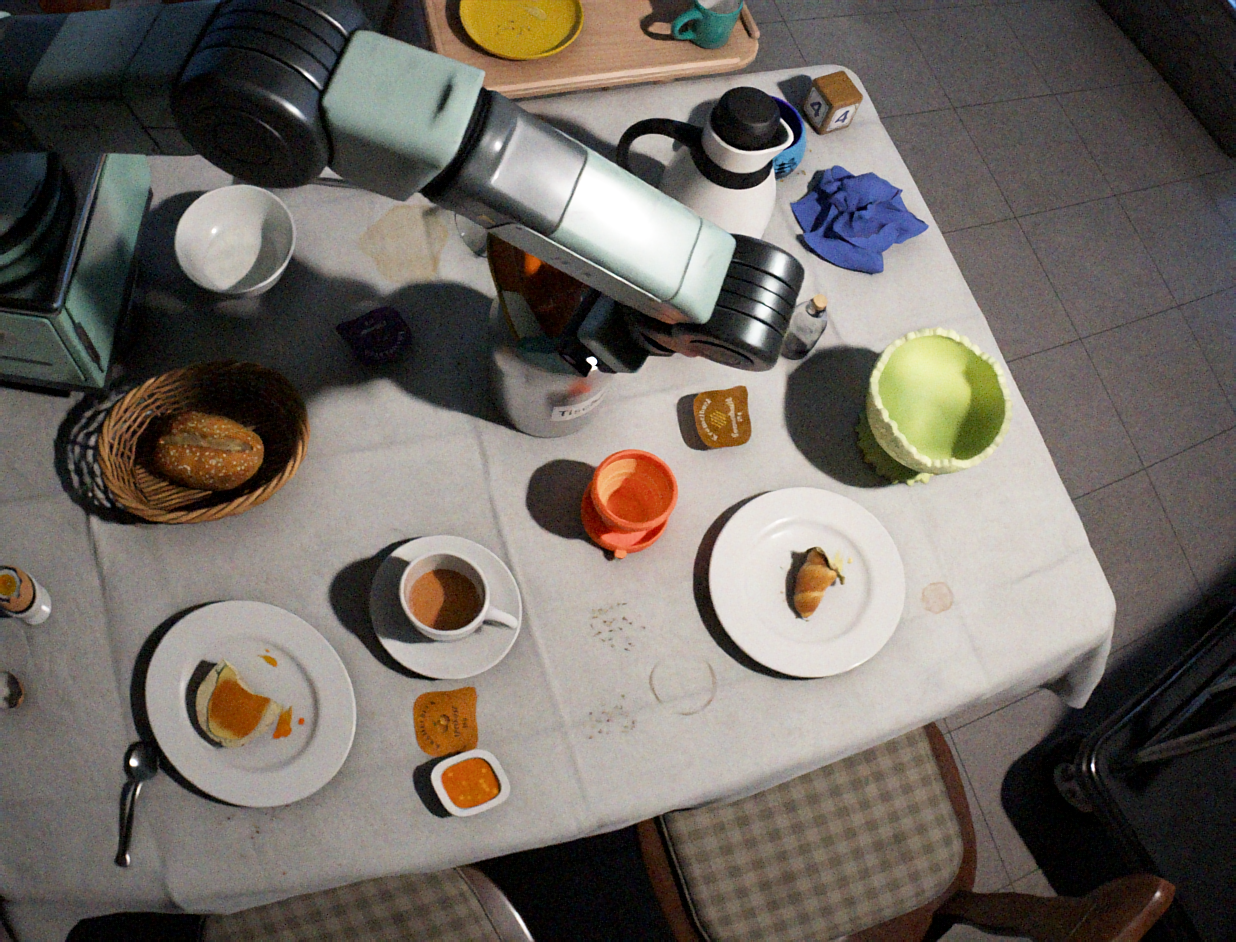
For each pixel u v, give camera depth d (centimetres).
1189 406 213.1
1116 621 178.7
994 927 90.6
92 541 84.2
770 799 107.6
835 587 98.3
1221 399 216.0
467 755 80.0
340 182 114.0
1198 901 118.7
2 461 85.8
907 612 98.7
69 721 72.8
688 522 100.5
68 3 123.1
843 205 123.4
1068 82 268.4
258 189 105.5
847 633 94.7
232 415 95.3
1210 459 205.5
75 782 69.4
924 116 248.4
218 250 104.7
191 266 101.3
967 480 109.2
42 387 91.8
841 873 102.6
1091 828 151.6
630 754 85.0
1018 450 112.7
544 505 98.5
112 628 79.8
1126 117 265.6
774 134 105.5
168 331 99.6
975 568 103.0
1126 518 193.2
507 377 95.0
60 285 75.1
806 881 101.5
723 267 65.4
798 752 87.9
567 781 82.2
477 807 77.2
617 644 91.4
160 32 55.9
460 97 56.1
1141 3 279.5
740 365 68.0
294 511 92.0
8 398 89.9
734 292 65.5
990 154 245.6
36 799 66.9
